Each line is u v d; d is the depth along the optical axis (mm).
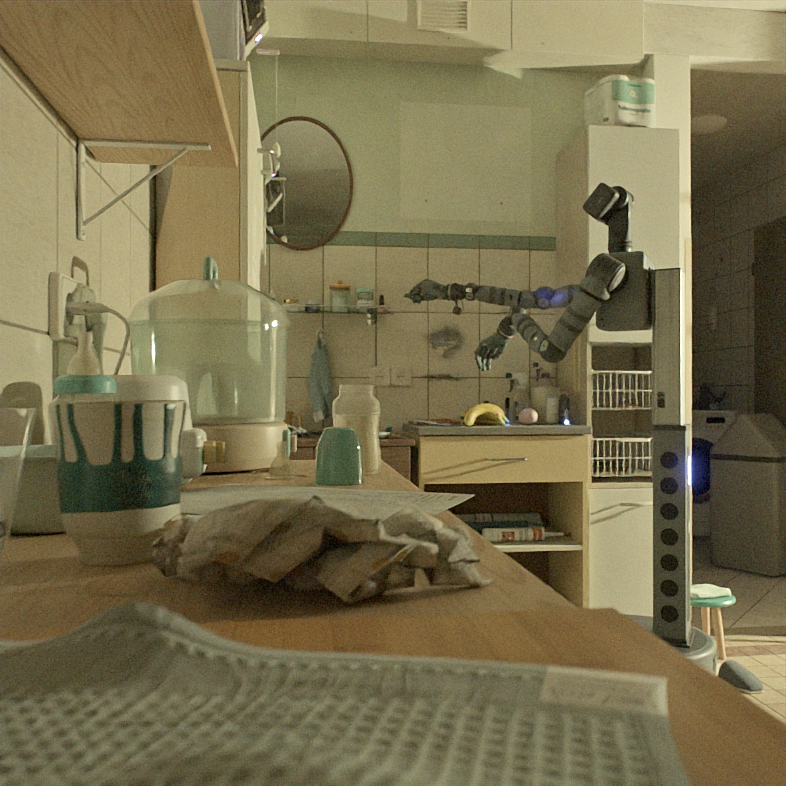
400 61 2930
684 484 2195
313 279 2885
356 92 2908
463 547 406
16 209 784
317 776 139
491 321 2972
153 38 720
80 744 195
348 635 294
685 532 2195
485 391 2969
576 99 3019
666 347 2229
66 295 910
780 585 3781
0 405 742
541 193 3000
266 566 355
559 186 2960
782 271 4521
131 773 151
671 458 2211
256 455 1006
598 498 2665
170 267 1516
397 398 2925
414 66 2937
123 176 1266
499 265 2977
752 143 4575
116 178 1217
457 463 2558
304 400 2880
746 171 4967
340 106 2900
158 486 460
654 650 276
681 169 2952
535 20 2843
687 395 2951
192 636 260
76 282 953
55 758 187
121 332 1251
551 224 3004
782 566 3952
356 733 203
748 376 4948
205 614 357
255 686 236
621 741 197
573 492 2721
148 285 1477
